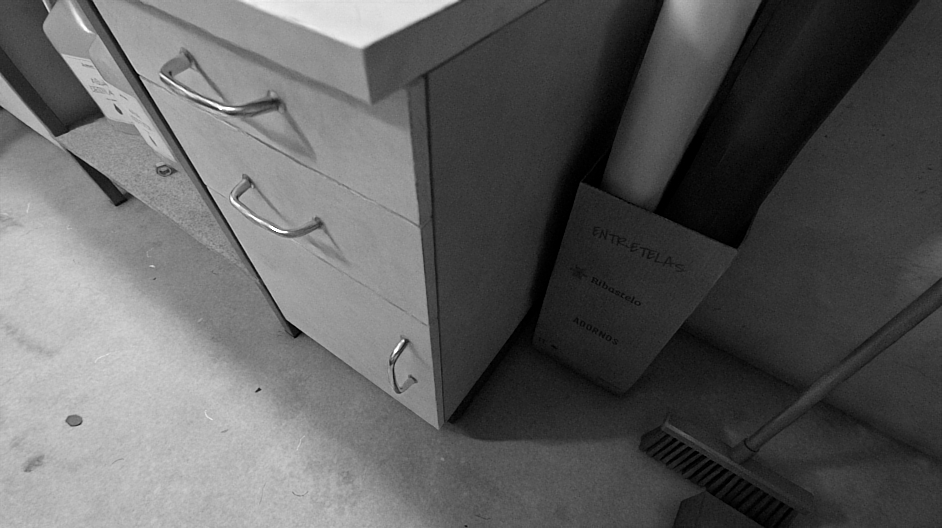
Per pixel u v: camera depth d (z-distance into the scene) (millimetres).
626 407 965
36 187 1319
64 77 1089
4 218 1234
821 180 697
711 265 601
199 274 1141
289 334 1038
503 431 920
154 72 477
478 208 456
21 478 823
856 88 598
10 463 839
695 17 433
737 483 819
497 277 645
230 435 889
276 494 825
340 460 868
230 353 1003
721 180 525
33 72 1038
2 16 947
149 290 1103
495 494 842
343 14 246
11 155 1407
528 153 502
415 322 524
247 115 356
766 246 825
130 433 883
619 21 548
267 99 360
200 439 881
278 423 908
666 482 869
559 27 407
